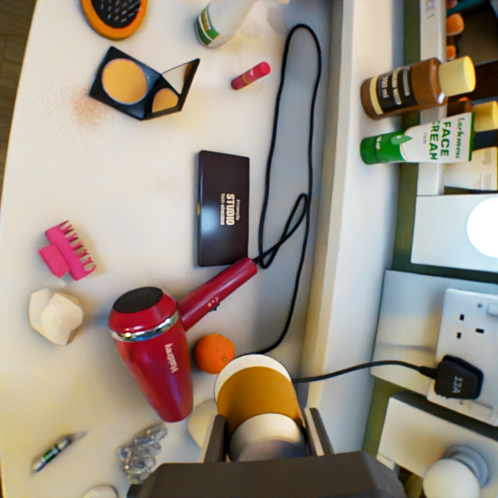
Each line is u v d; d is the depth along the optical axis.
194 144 0.431
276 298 0.548
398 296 0.442
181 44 0.404
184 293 0.441
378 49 0.426
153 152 0.397
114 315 0.329
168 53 0.394
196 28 0.409
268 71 0.408
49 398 0.339
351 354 0.434
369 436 0.484
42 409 0.335
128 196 0.383
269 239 0.527
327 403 0.411
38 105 0.310
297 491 0.106
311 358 0.582
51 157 0.325
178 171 0.421
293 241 0.562
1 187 0.880
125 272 0.389
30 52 0.298
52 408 0.342
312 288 0.594
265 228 0.520
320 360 0.404
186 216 0.434
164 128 0.403
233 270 0.435
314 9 0.554
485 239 0.274
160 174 0.406
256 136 0.494
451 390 0.313
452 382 0.313
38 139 0.315
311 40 0.554
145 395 0.367
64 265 0.317
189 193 0.433
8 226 0.305
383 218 0.455
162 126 0.401
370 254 0.440
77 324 0.332
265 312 0.535
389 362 0.382
